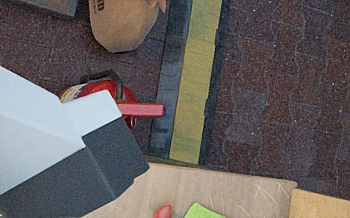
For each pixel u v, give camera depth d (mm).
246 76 1721
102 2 1321
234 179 652
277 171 1782
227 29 1684
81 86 1193
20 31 1365
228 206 647
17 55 1361
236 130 1699
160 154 1534
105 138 64
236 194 653
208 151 1637
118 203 576
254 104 1736
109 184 59
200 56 1581
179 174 613
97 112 65
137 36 1287
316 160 1869
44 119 52
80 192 60
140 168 69
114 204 573
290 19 1814
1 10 1341
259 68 1747
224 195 644
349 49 1953
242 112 1712
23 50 1368
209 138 1628
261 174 1749
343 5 1938
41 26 1392
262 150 1751
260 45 1750
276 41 1783
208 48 1595
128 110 1017
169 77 1556
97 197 60
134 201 585
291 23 1816
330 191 1902
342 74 1935
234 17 1697
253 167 1732
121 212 577
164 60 1562
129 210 582
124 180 63
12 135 50
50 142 54
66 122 57
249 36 1727
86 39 1453
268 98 1764
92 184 59
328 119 1899
